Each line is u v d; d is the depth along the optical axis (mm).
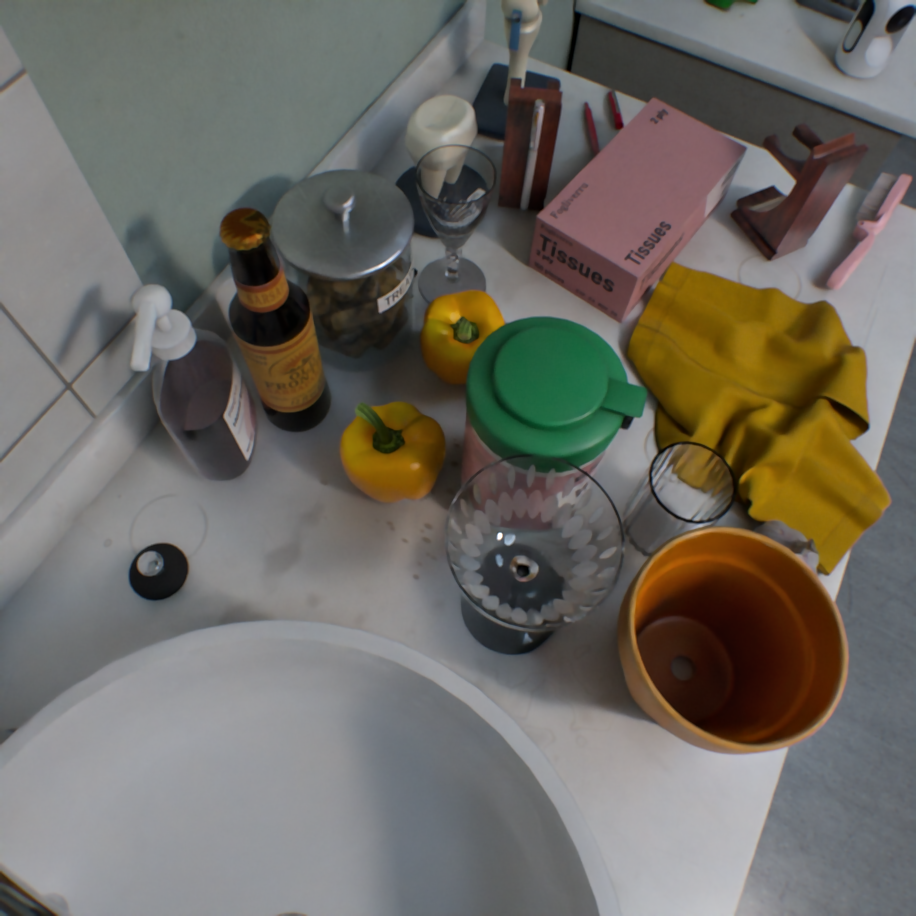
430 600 588
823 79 1106
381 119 764
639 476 642
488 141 824
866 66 1082
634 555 610
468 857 483
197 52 515
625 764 537
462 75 873
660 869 507
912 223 787
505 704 554
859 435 655
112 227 518
